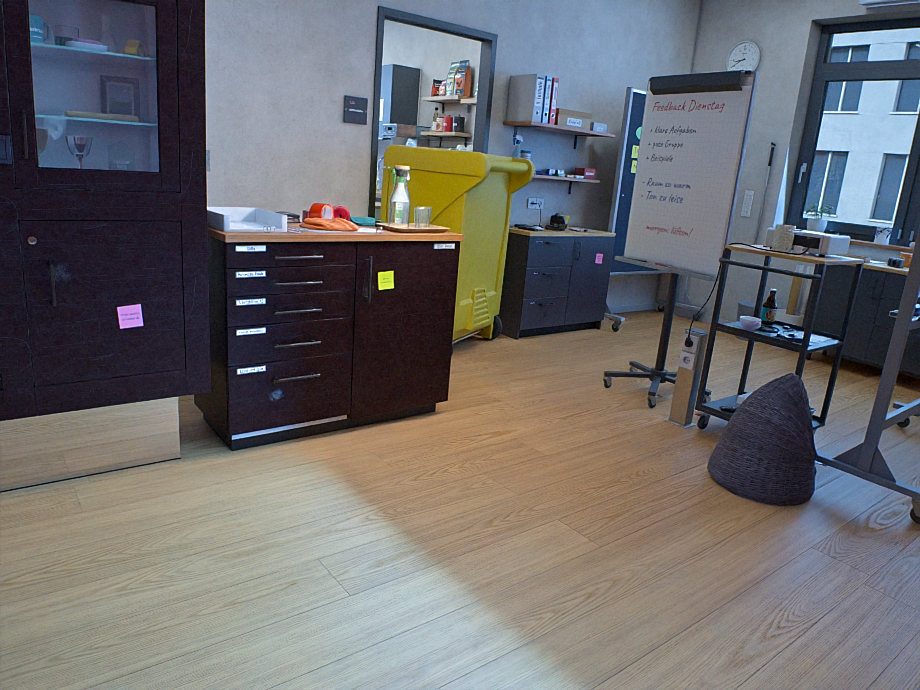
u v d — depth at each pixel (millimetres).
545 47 4777
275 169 3799
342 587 1872
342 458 2690
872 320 4503
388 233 2815
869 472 2631
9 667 1462
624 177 5205
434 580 1941
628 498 2545
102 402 2236
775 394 2609
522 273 4712
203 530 2092
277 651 1603
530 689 1549
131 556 1922
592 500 2507
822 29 5117
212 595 1786
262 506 2269
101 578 1809
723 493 2646
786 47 5175
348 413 2900
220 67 3462
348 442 2847
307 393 2746
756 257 5588
